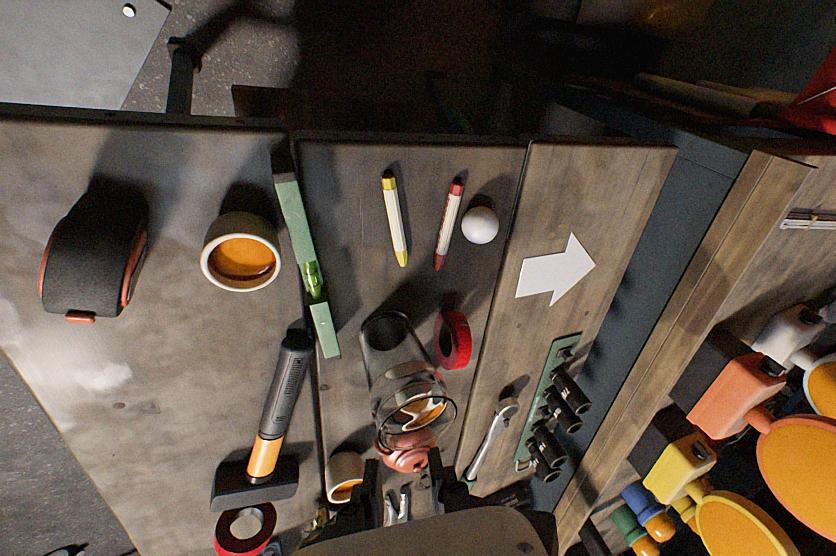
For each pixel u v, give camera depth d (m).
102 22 0.811
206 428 0.487
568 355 0.695
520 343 0.652
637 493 1.163
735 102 0.697
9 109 0.281
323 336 0.425
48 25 0.788
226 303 0.405
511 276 0.552
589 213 0.544
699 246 0.645
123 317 0.372
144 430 0.452
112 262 0.278
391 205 0.402
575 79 0.930
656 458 0.903
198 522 0.580
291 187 0.324
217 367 0.444
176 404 0.450
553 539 0.159
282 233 0.387
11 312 0.335
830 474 0.617
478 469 0.794
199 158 0.324
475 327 0.584
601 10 1.015
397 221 0.415
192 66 0.883
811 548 5.011
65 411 0.402
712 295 0.634
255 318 0.428
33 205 0.300
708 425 0.763
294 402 0.489
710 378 0.755
